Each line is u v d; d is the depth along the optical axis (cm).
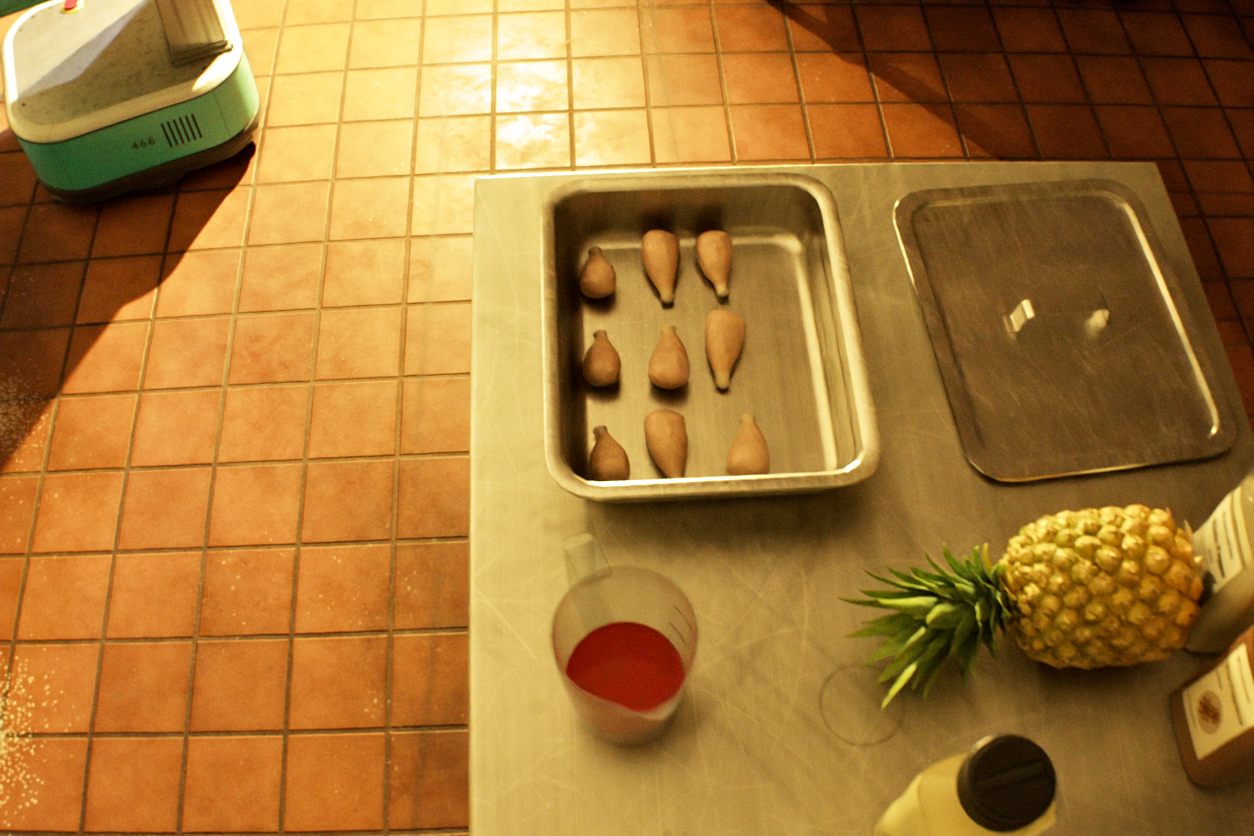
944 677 92.1
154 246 225.6
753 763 88.7
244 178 234.1
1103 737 89.6
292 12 258.7
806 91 246.8
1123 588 83.7
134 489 199.7
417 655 186.0
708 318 105.1
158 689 182.4
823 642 93.5
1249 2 267.3
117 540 194.9
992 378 105.6
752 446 98.4
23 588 190.2
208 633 187.2
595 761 88.7
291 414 207.2
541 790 87.6
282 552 194.3
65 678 182.8
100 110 210.8
